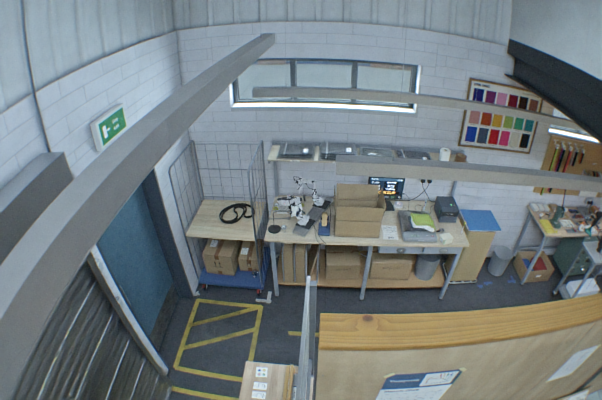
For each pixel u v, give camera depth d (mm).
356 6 2608
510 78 2752
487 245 3408
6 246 906
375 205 3340
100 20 1650
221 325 3328
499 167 1426
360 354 959
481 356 976
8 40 927
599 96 1398
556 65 1839
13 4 869
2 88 978
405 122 3160
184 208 3204
